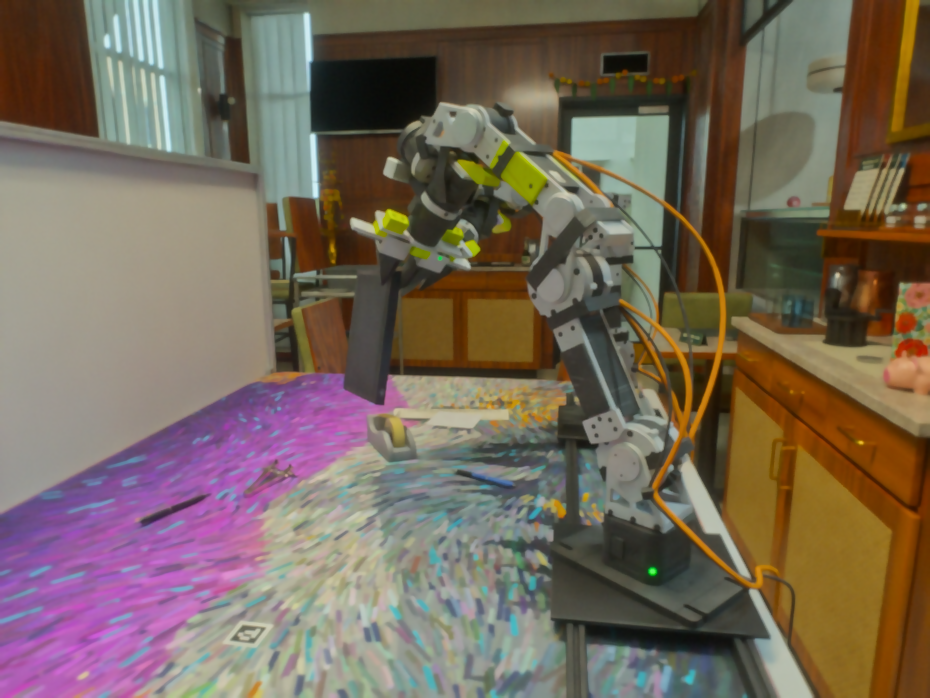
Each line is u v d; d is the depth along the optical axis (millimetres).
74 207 1171
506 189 1157
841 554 1521
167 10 4604
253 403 1638
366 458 1256
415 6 5156
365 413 1548
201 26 4916
